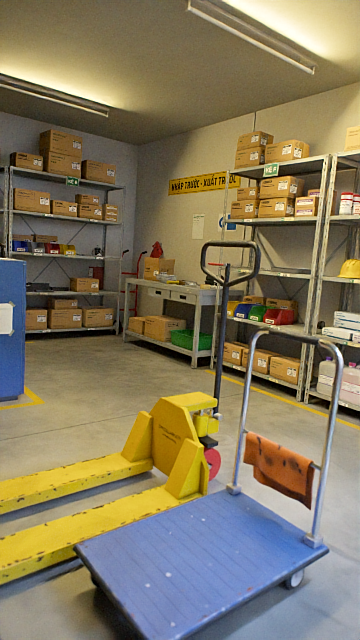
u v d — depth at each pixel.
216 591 1.263
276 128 4.226
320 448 2.673
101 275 5.956
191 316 5.360
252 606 1.409
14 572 1.405
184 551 1.425
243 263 4.636
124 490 2.043
